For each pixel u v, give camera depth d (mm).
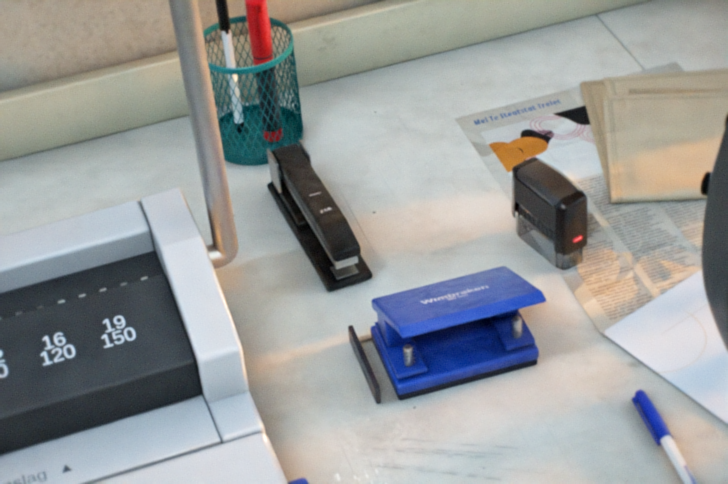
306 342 1142
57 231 1074
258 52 1270
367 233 1232
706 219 373
